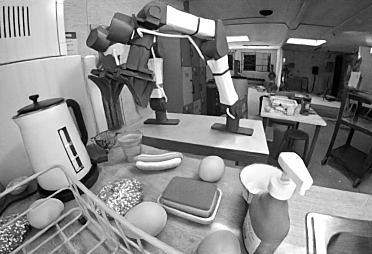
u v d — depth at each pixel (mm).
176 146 636
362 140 1975
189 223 242
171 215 260
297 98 1796
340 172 1378
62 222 224
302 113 1271
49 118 243
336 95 6349
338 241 164
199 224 239
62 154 269
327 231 171
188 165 407
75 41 1009
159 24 349
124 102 1640
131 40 328
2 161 280
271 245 142
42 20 338
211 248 149
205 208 233
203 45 494
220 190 291
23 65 302
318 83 7293
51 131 248
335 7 1581
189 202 246
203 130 707
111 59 427
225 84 549
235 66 8328
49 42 386
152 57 679
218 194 293
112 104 1425
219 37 440
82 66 481
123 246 180
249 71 9352
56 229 207
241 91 3231
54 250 153
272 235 136
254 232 159
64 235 183
